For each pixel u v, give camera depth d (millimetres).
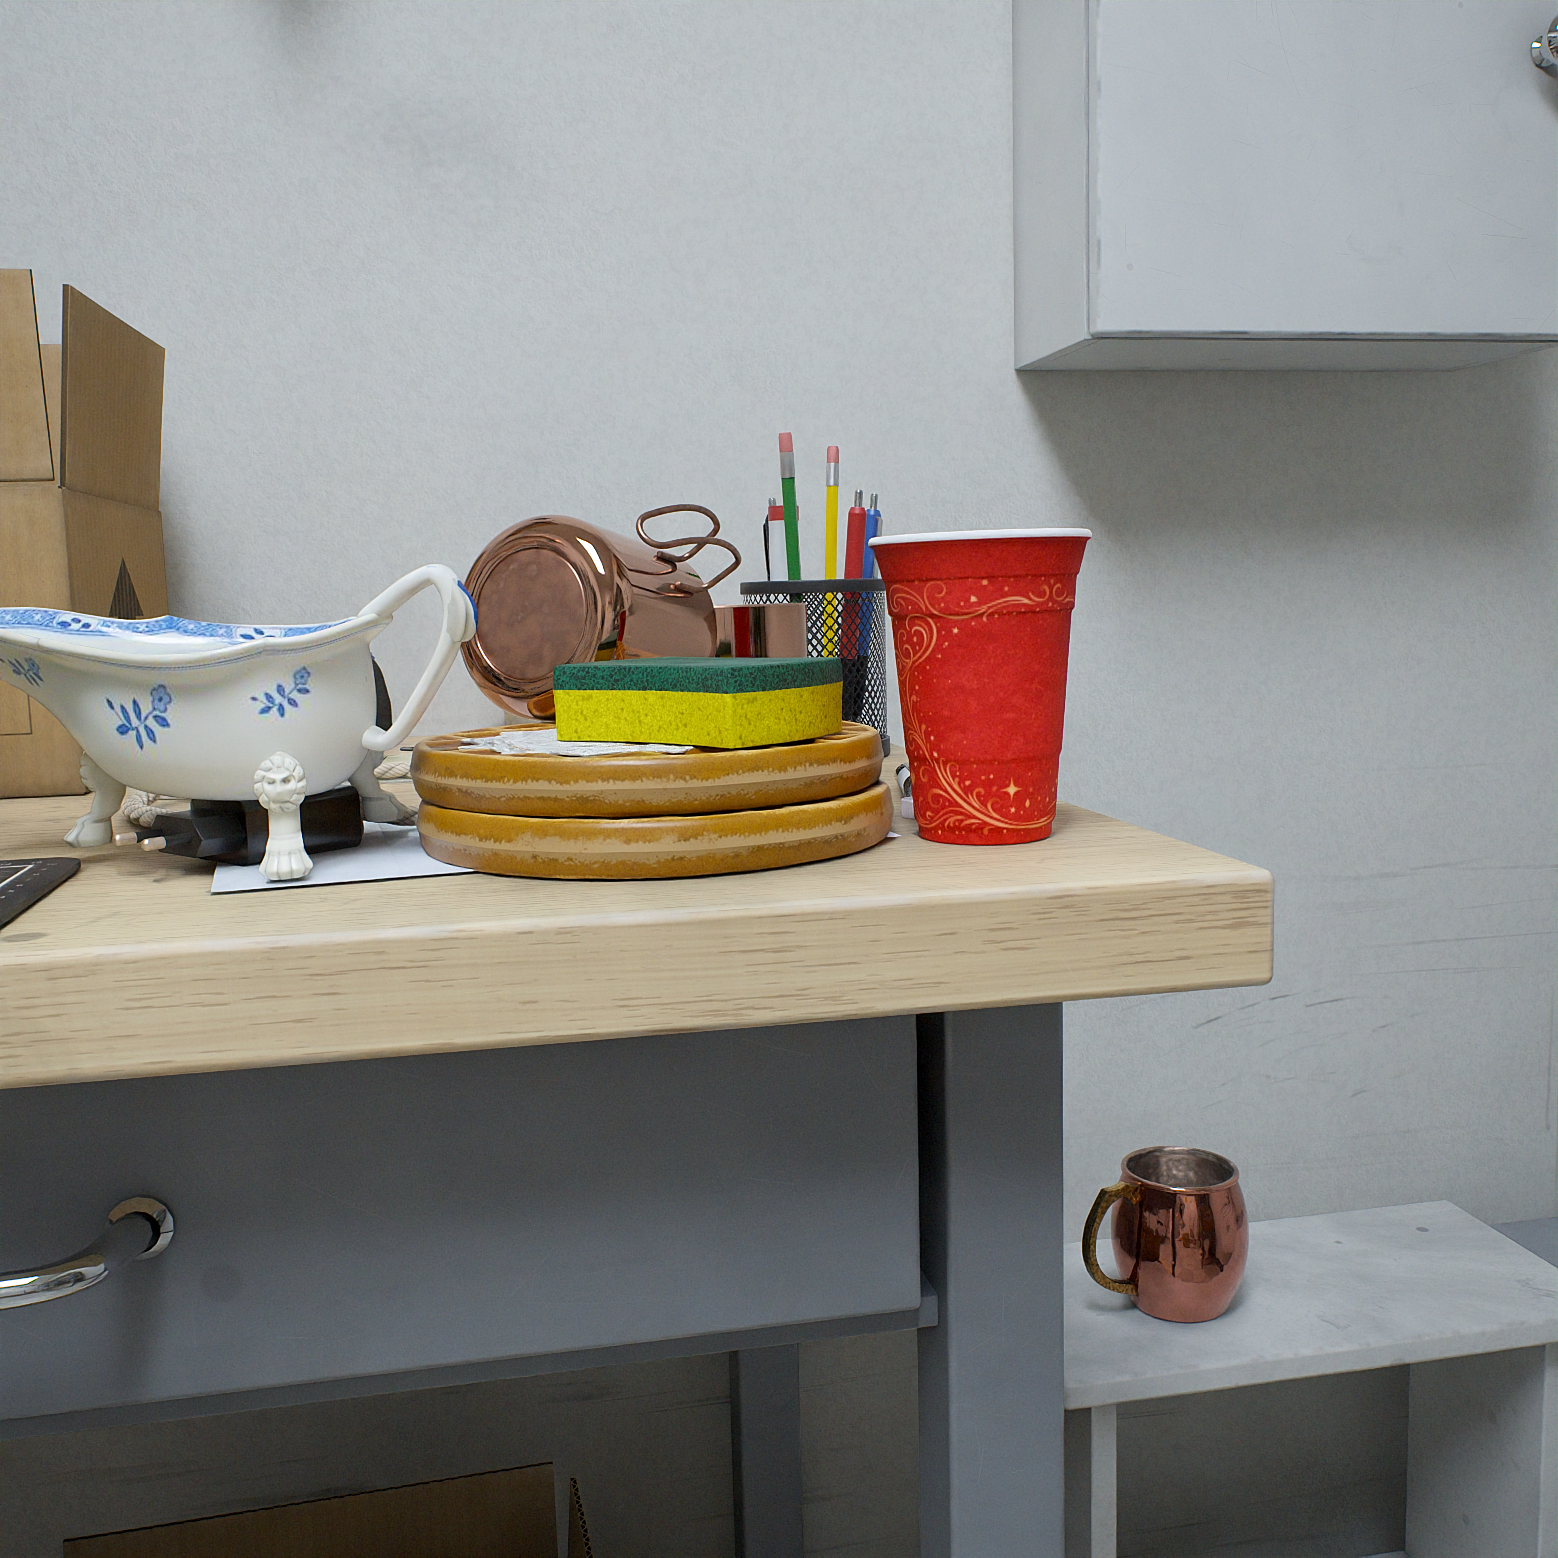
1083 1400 926
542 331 1025
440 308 1010
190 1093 465
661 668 512
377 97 987
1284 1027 1196
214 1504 1071
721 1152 501
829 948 442
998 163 1073
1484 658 1194
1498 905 1222
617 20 1011
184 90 964
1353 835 1189
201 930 421
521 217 1013
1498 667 1197
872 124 1052
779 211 1047
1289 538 1150
